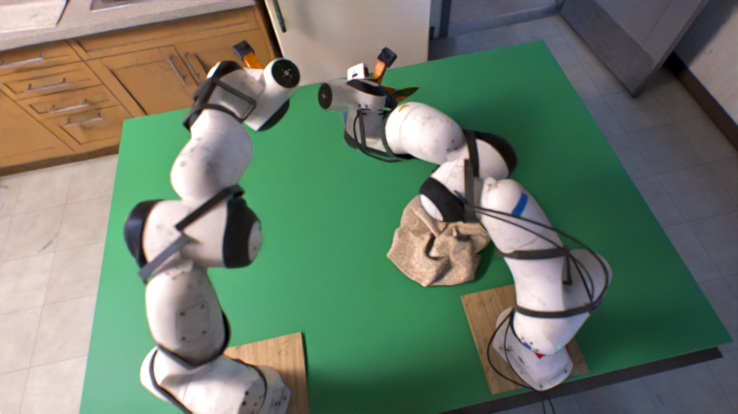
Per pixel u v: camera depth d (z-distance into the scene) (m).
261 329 1.171
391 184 1.394
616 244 1.239
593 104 2.458
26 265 2.131
